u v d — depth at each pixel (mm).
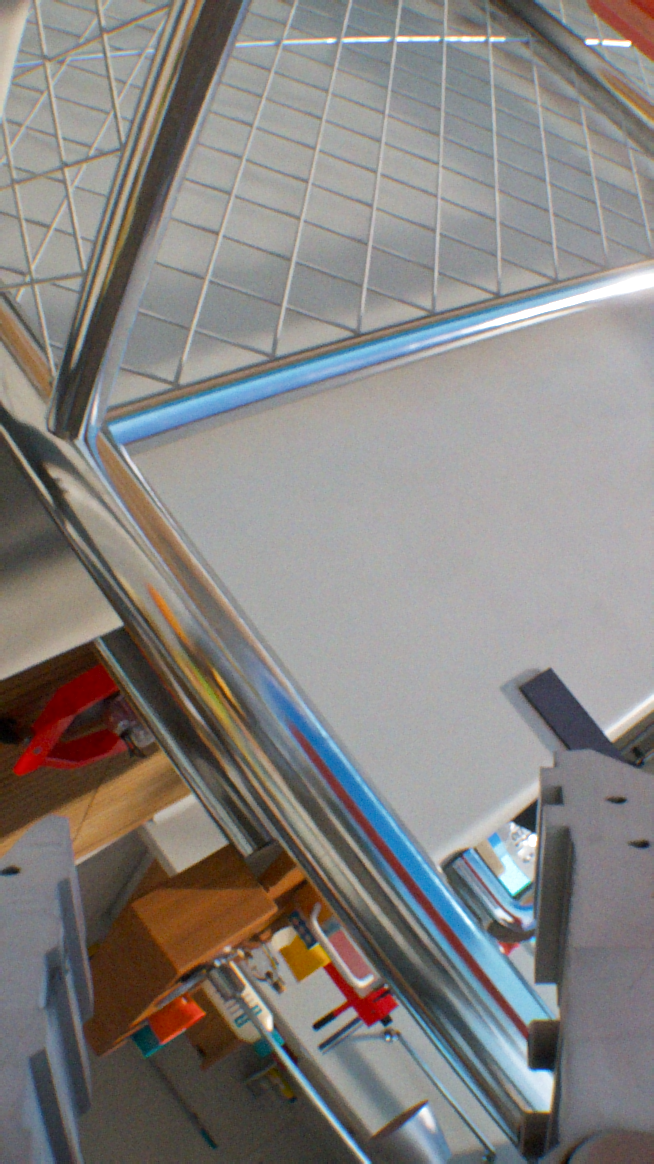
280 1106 5457
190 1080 5368
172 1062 5390
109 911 5033
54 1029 83
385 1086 3762
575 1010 58
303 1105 5319
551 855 102
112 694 2595
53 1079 72
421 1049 3896
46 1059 71
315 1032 3791
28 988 78
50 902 91
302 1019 3803
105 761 3113
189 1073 5388
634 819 102
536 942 107
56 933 86
